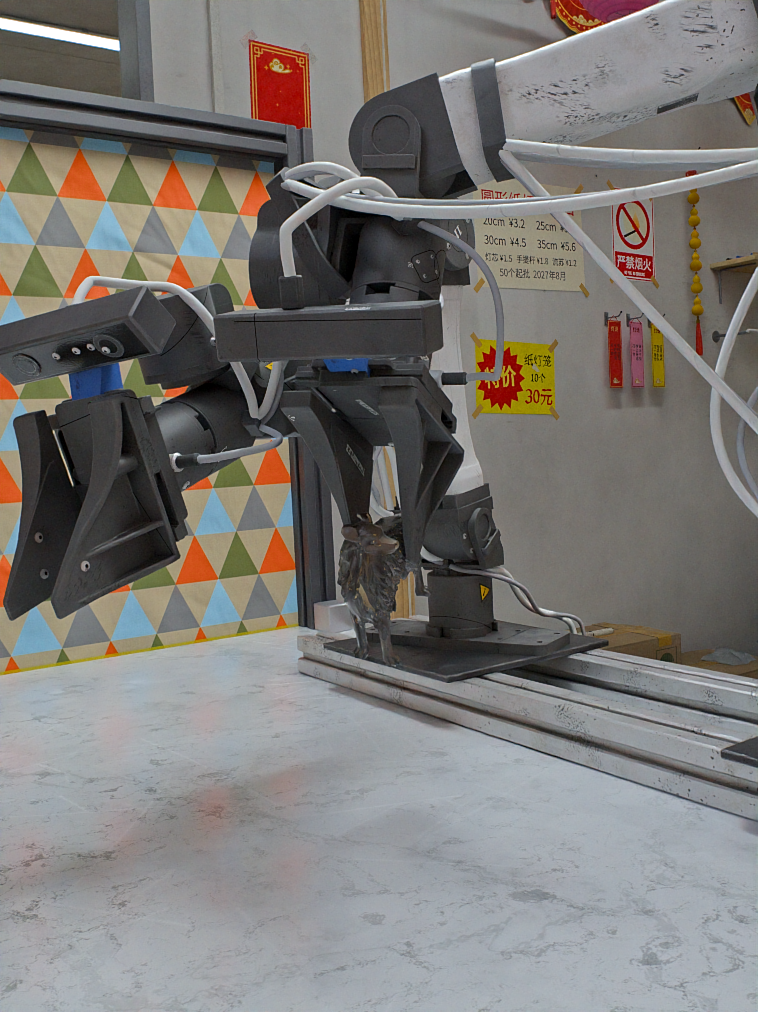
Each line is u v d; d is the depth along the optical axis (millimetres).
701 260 3141
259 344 521
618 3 2442
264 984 427
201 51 2114
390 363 541
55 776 727
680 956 432
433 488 614
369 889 516
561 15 2723
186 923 487
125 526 545
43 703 951
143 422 540
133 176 1162
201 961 449
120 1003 417
